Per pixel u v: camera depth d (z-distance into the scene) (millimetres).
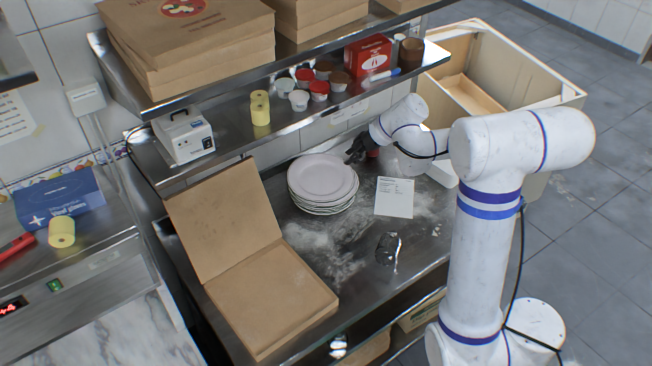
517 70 2838
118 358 1529
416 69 1873
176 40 1129
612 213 3078
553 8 4645
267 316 1622
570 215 3069
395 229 1875
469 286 1163
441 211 1936
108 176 1651
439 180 2036
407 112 1586
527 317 1317
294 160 2095
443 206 1954
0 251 1281
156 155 1548
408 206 1951
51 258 1291
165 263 2074
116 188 1699
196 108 1527
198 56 1158
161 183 1469
